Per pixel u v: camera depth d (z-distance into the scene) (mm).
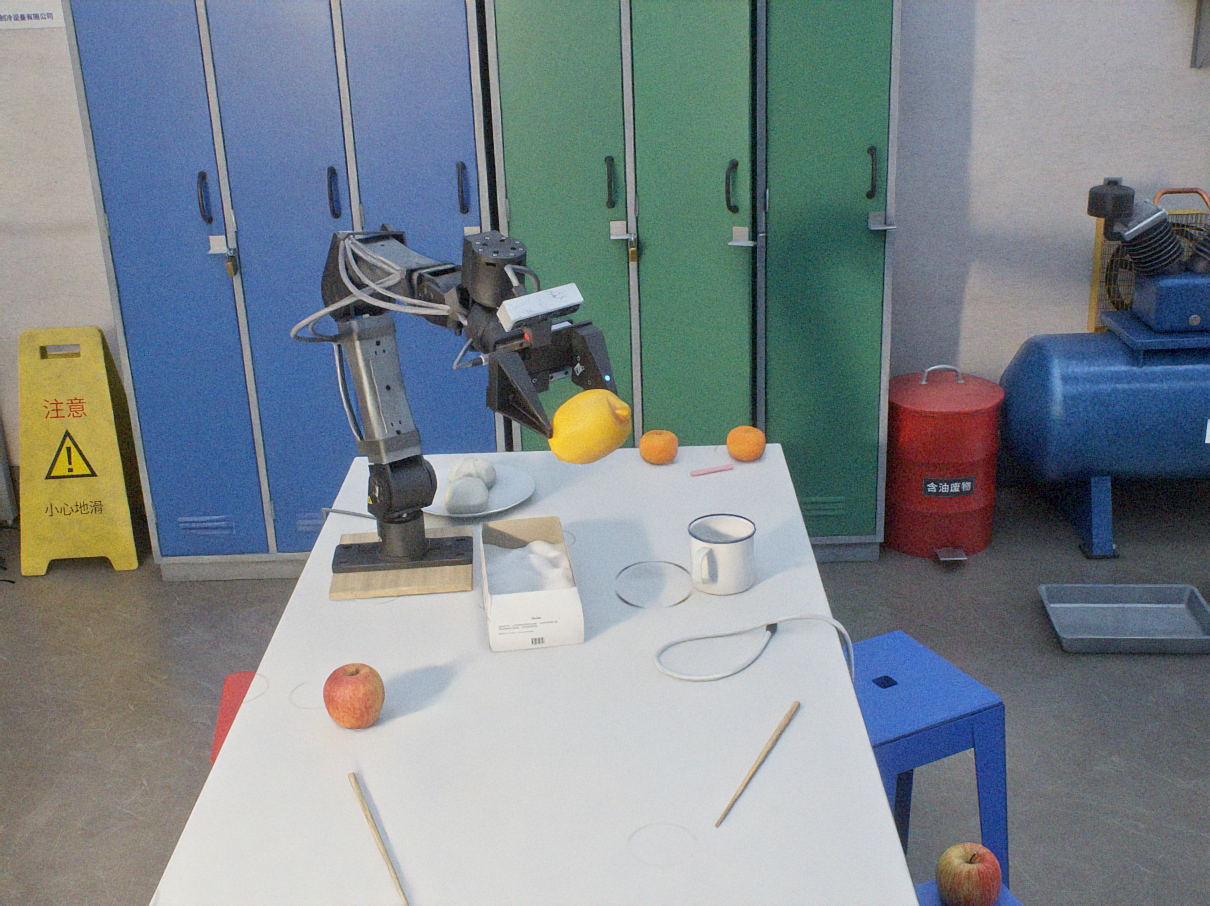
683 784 1462
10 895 2496
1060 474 3529
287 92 3178
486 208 3265
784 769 1480
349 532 2083
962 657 3127
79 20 3129
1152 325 3465
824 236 3277
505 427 3499
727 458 2294
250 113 3196
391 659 1728
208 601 3528
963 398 3476
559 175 3236
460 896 1312
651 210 3246
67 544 3697
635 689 1640
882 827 1383
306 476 3509
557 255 3302
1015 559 3566
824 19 3106
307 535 3566
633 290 3329
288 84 3172
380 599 1878
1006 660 3108
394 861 1364
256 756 1542
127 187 3260
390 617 1830
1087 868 2448
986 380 3617
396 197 3259
